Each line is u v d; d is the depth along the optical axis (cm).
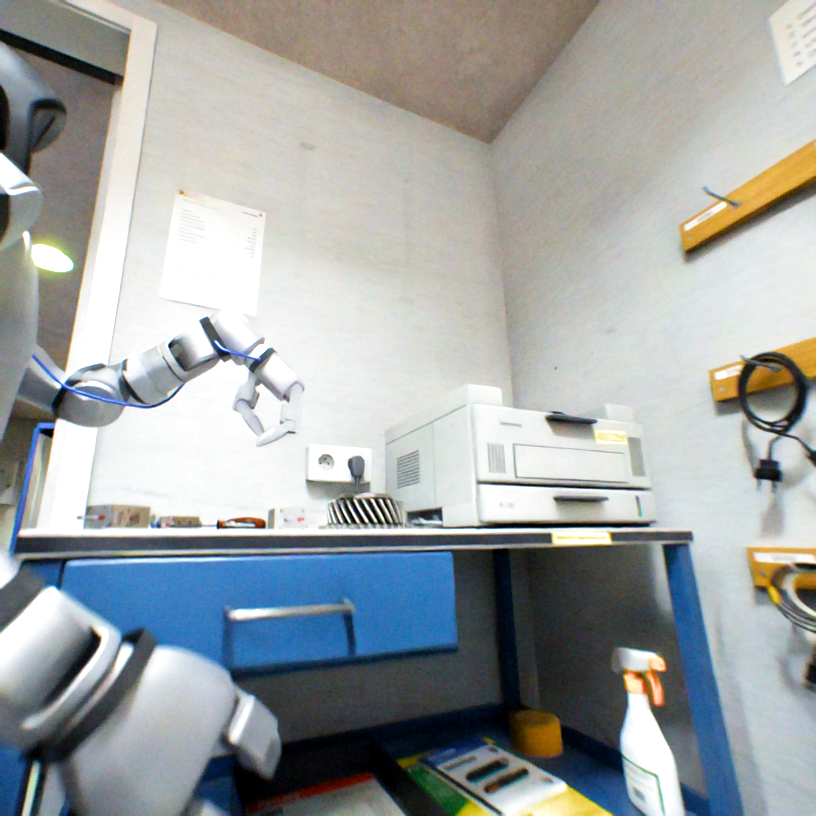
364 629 47.6
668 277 92.2
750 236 79.3
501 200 148.6
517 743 87.7
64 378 54.2
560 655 108.3
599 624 99.2
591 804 69.9
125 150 102.2
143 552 41.2
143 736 24.0
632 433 80.0
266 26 121.3
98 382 53.6
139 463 89.2
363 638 47.4
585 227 114.0
